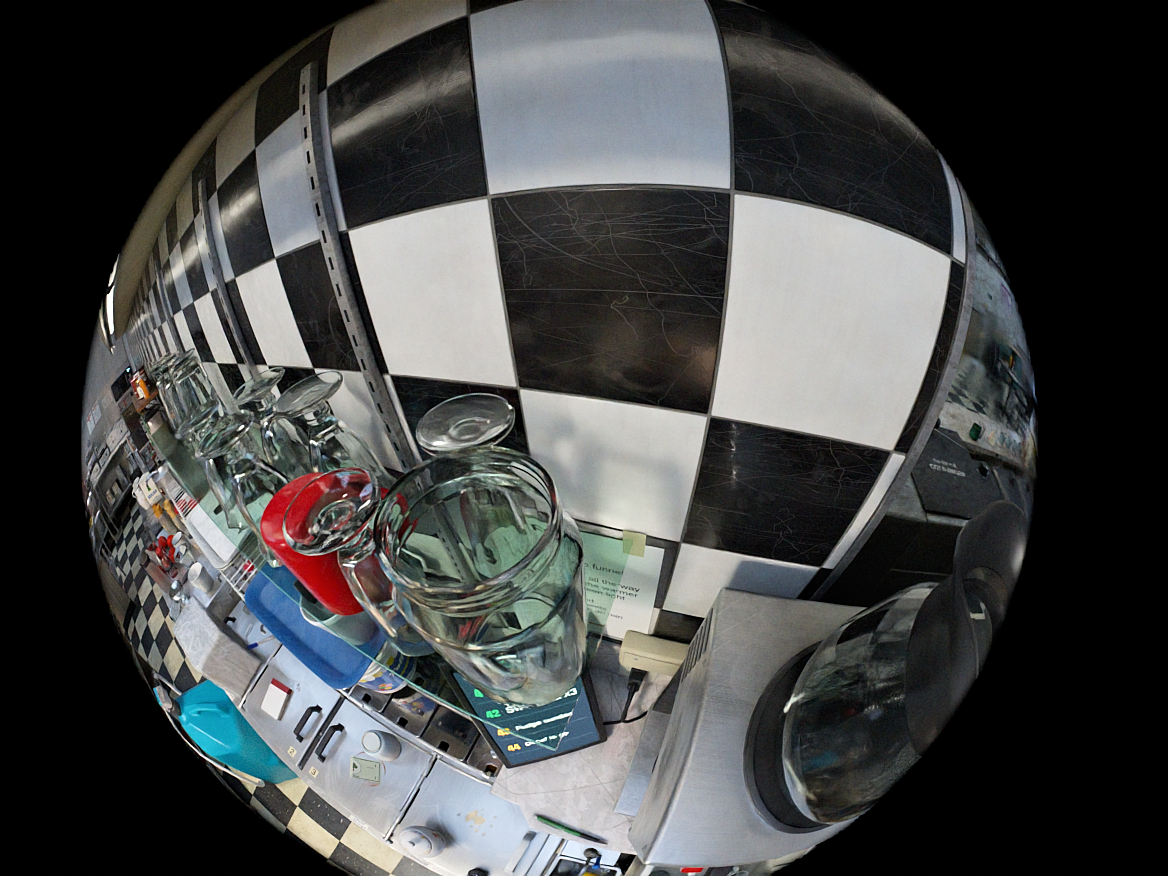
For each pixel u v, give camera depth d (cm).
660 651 44.4
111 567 138.0
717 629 22.8
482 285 23.7
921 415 16.4
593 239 19.2
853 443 20.1
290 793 86.4
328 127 18.0
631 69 11.9
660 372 23.0
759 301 17.7
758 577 31.6
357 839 75.8
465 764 58.6
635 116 13.8
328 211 22.7
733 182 14.4
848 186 11.5
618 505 32.4
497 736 45.4
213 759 74.4
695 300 19.3
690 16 8.1
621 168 16.0
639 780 42.2
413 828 44.6
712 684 19.7
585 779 46.8
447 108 15.9
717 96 11.5
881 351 15.8
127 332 143.1
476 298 24.5
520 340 25.4
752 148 12.7
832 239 13.8
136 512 251.3
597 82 13.0
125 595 133.8
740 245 16.3
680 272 18.6
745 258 16.6
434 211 21.1
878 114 7.1
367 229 23.5
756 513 27.0
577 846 48.8
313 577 24.0
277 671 80.6
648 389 24.1
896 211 10.8
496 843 48.4
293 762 57.3
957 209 7.4
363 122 17.4
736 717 17.5
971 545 7.2
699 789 14.2
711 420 23.7
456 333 27.1
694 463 26.4
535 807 42.8
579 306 22.2
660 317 20.7
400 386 33.4
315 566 23.5
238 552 58.9
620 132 14.6
